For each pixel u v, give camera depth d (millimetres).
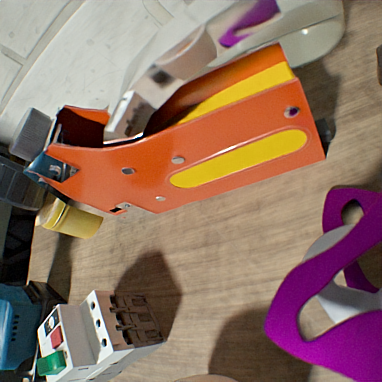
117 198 174
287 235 137
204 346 140
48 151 116
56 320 134
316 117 151
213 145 122
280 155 133
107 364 134
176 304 164
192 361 140
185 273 169
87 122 139
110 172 140
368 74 136
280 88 89
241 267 147
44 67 283
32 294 239
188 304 159
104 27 251
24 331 203
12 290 229
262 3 60
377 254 104
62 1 210
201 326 147
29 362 202
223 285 149
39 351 209
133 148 120
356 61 144
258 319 128
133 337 141
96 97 349
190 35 70
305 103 96
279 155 133
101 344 128
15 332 198
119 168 137
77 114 131
